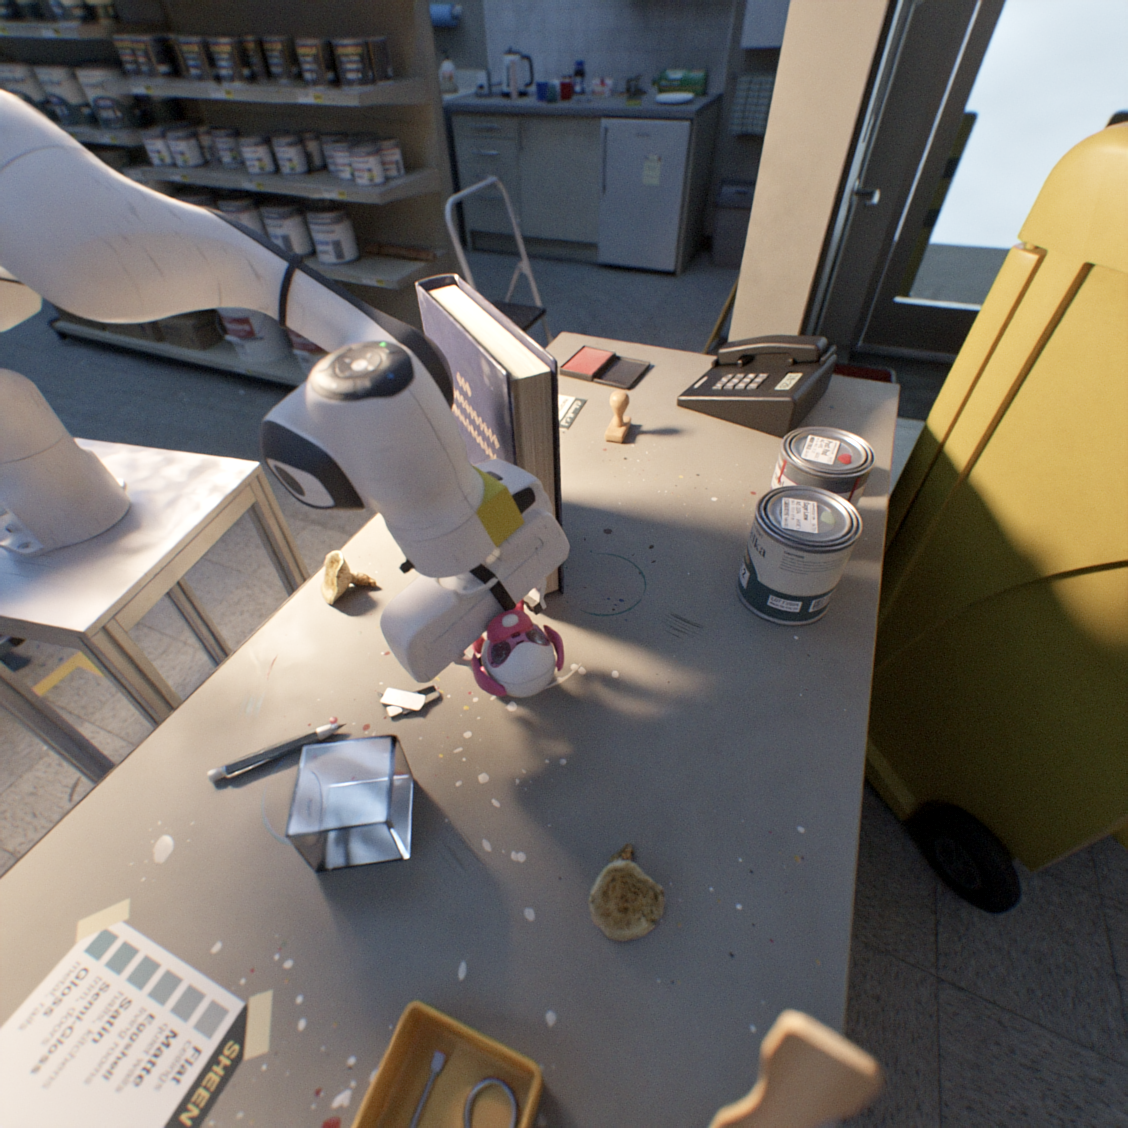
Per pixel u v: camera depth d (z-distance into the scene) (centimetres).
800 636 68.1
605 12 379.3
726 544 79.5
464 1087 41.3
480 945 47.5
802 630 68.7
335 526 227.8
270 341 299.3
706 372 109.7
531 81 394.2
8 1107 42.2
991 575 103.3
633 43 383.0
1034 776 109.0
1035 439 90.7
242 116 268.3
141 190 46.1
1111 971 122.2
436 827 54.1
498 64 421.5
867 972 122.4
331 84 206.4
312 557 215.8
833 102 88.3
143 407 298.5
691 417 102.6
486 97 401.7
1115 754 95.1
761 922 48.0
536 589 62.7
